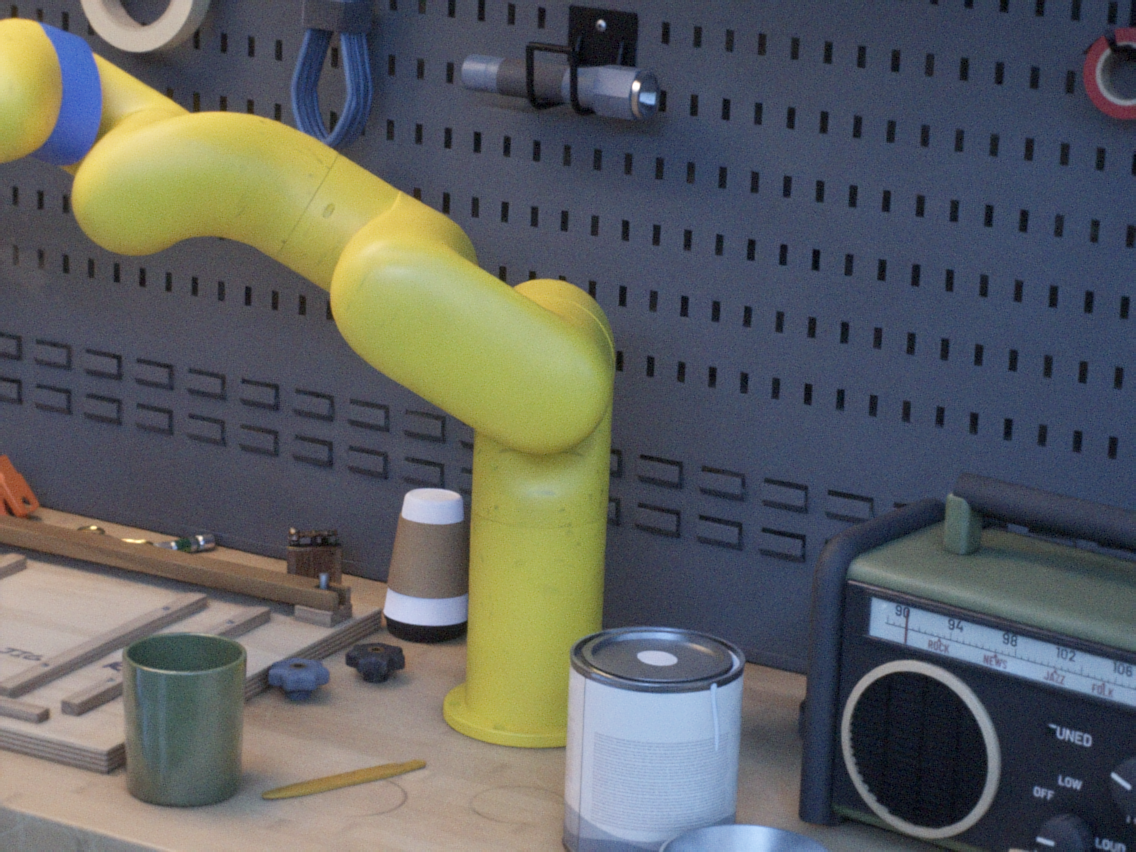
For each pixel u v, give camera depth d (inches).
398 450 101.36
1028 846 80.31
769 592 95.89
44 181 106.02
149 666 85.95
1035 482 90.94
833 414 93.61
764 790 87.10
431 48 97.68
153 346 105.24
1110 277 88.57
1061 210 88.86
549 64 93.78
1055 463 90.52
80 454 107.69
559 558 88.68
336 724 90.62
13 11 109.17
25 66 86.45
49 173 105.85
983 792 80.59
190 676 83.30
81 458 107.70
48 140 88.09
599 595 90.11
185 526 106.15
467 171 97.97
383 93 98.86
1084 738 78.74
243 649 85.13
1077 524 80.59
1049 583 80.92
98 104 88.79
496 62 94.38
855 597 82.09
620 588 98.41
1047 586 80.68
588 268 96.61
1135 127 87.32
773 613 95.98
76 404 107.33
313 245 86.75
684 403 95.96
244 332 103.33
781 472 94.85
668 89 94.03
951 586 80.74
